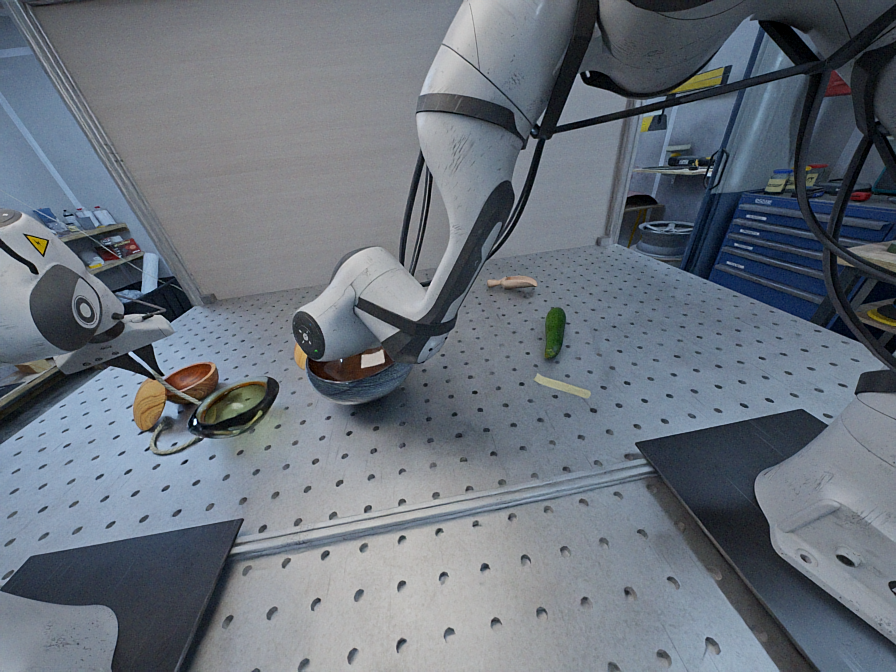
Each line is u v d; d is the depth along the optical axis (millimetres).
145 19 790
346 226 1152
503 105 237
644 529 361
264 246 1148
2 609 240
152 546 378
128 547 380
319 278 1247
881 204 1162
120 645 296
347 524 388
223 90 891
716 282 1782
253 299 1193
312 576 355
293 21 835
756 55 1304
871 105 186
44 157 2633
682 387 552
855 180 224
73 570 362
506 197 278
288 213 1098
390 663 286
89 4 761
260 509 434
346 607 327
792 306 1431
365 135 1004
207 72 865
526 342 732
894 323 972
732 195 1633
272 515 425
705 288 875
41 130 2538
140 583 343
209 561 357
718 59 1902
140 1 772
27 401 2249
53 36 781
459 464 465
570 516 383
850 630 253
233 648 306
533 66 223
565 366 639
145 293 3016
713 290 859
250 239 1127
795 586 282
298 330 377
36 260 322
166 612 317
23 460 564
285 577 357
